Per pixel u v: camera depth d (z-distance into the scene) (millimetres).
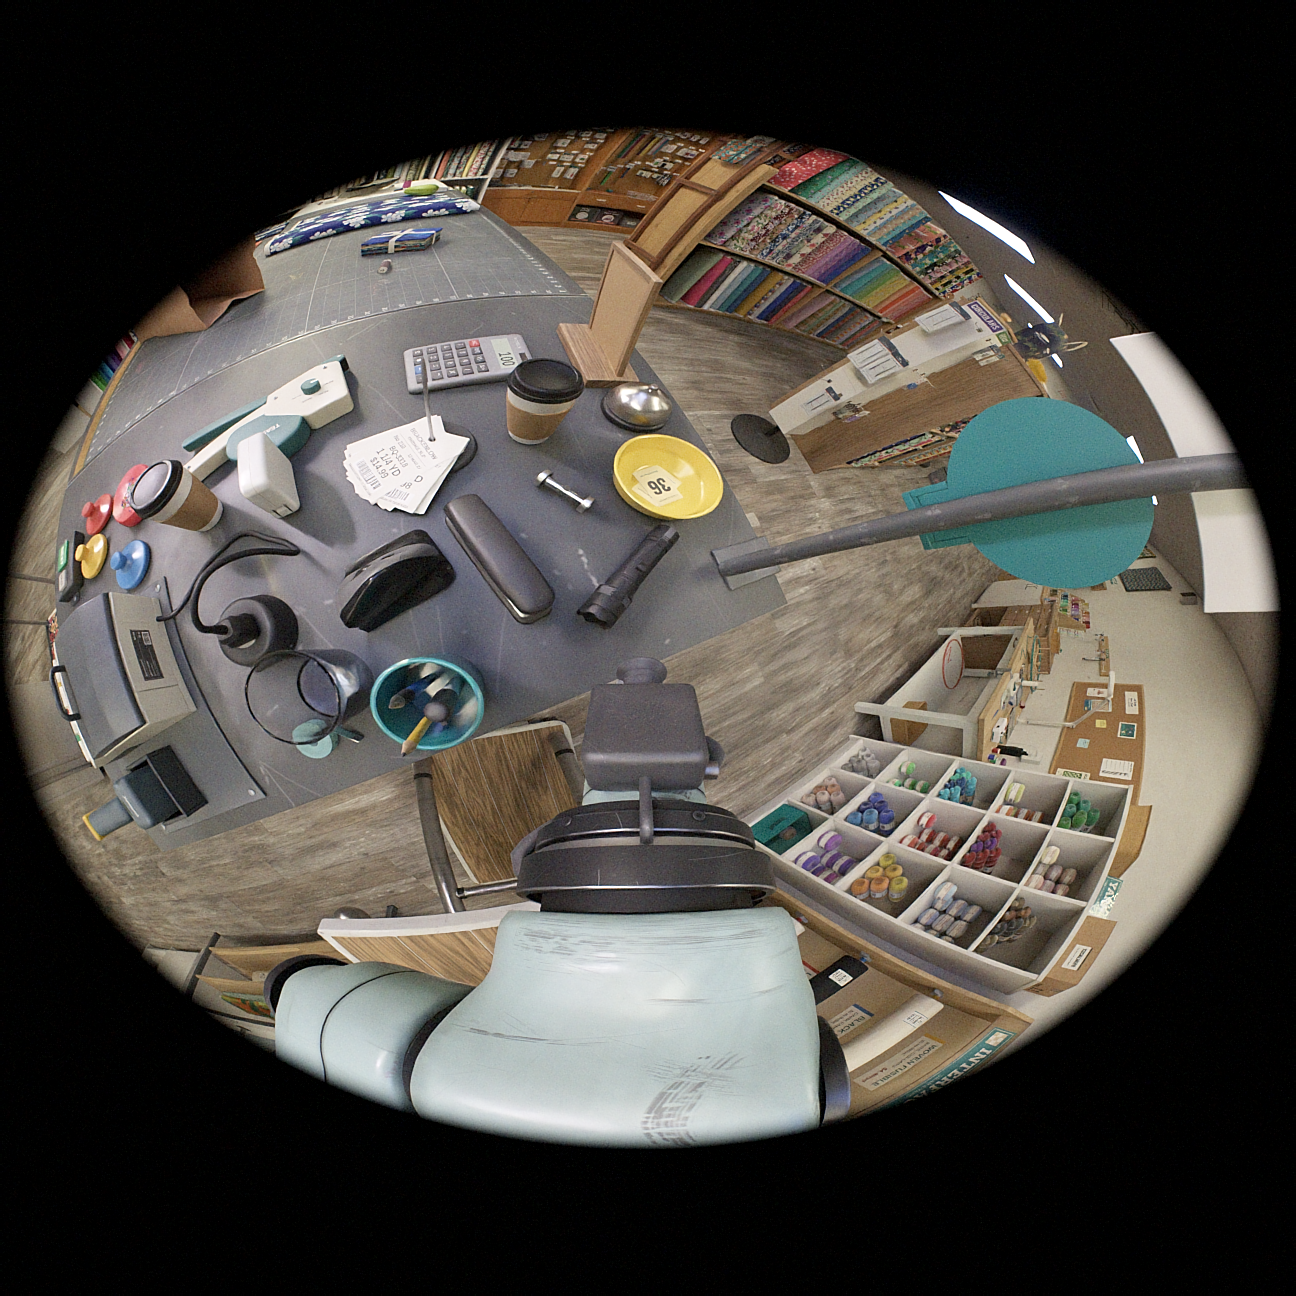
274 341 158
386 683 210
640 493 362
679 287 1255
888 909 854
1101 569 100
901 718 1606
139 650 120
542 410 247
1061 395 2565
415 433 256
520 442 314
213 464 166
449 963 216
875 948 556
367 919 209
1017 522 140
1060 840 536
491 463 307
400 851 980
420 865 1002
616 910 56
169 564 164
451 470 286
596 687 110
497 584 265
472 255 242
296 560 237
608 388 354
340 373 201
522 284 292
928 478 2538
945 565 2503
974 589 2841
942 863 772
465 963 223
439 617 294
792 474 1723
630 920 51
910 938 568
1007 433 112
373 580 206
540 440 315
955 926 556
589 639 348
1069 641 1823
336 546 253
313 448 230
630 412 331
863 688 1923
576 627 343
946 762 1310
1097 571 103
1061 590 2250
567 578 340
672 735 90
